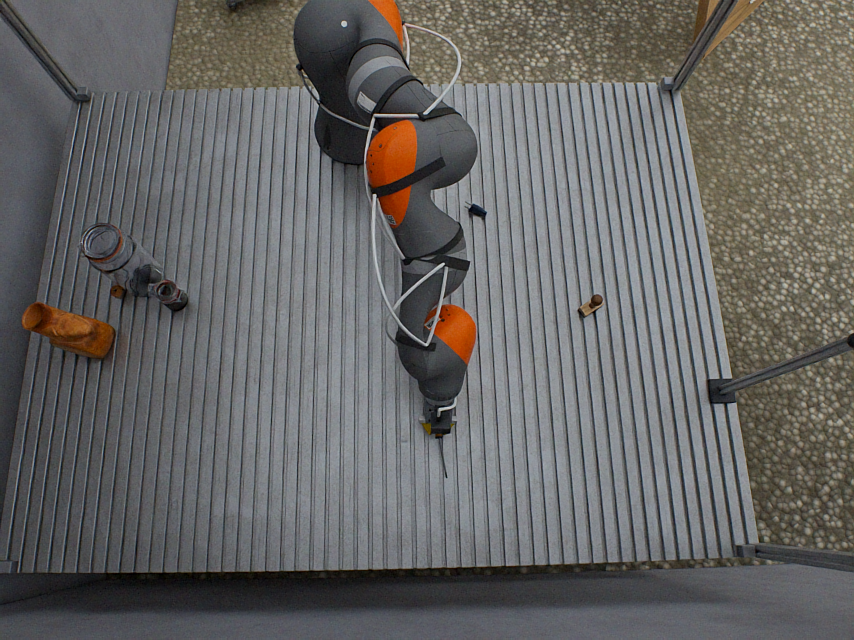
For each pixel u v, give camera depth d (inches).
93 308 59.13
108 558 52.83
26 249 63.67
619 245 61.39
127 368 57.70
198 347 58.03
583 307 58.59
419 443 55.50
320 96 56.96
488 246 61.27
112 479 54.37
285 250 61.02
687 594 58.51
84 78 75.52
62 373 57.68
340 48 49.45
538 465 55.02
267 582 75.27
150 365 57.48
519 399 56.74
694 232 62.40
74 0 72.98
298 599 61.51
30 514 53.40
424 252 44.56
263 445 55.36
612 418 56.26
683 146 64.87
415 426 55.95
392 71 45.22
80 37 74.48
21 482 54.21
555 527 53.41
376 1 48.93
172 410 56.24
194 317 58.91
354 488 54.76
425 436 56.16
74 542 52.74
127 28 87.37
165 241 61.26
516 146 64.75
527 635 43.05
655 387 57.61
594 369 57.61
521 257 60.94
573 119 65.75
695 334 58.68
